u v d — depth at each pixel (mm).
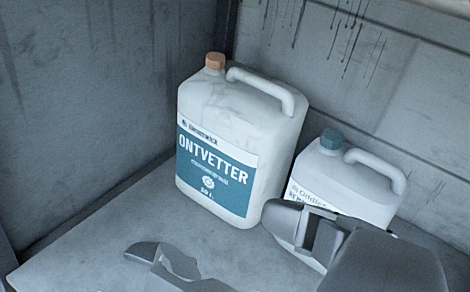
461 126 802
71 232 828
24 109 657
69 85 708
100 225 847
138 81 851
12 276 745
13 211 743
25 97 648
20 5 572
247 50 1032
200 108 744
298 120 765
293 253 838
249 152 726
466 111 783
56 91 692
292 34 929
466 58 739
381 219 658
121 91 823
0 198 705
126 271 775
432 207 931
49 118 707
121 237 831
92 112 784
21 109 653
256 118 709
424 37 766
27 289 729
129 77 822
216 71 784
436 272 122
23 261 788
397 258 125
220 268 801
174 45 893
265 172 762
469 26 711
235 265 810
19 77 623
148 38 814
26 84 638
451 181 872
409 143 887
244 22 995
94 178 886
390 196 663
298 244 211
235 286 776
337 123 974
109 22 714
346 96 923
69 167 806
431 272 121
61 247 799
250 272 802
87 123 788
